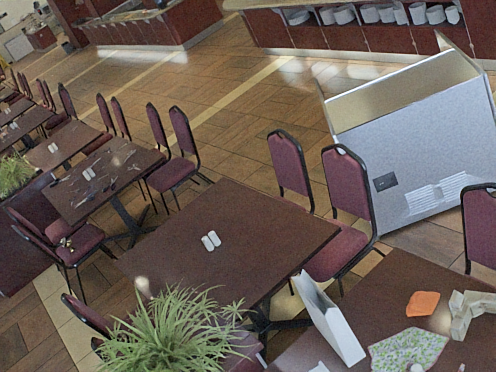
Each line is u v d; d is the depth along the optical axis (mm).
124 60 12232
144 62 11164
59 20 16424
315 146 5241
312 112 5854
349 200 3236
